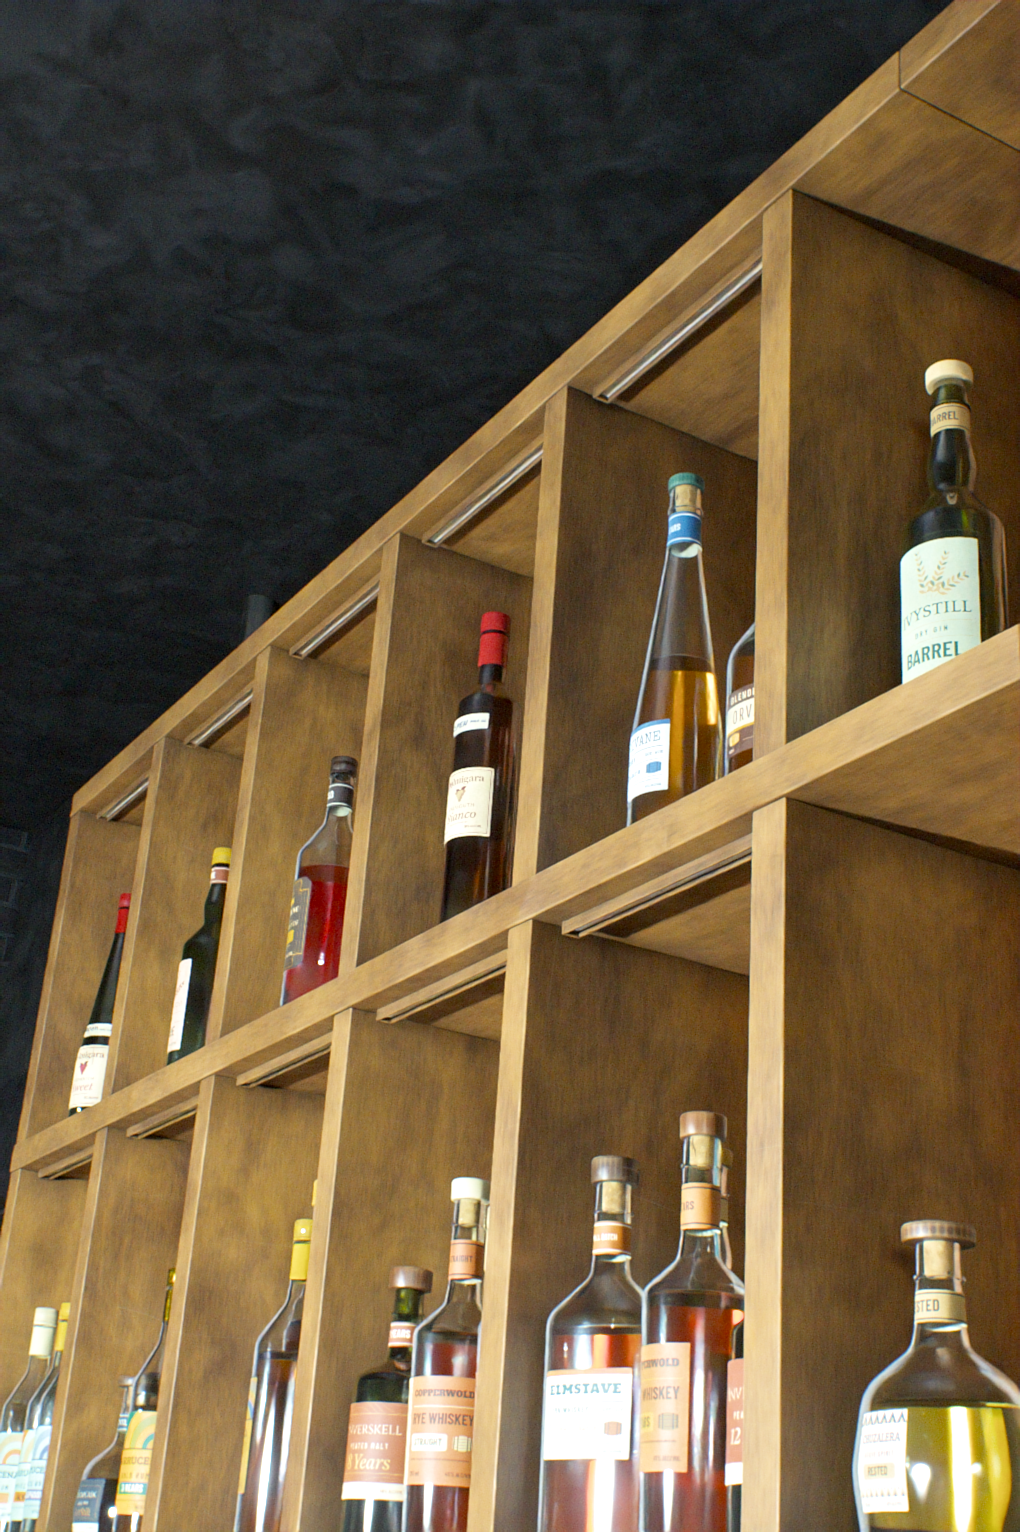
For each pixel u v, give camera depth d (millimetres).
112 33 2329
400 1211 1920
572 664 1800
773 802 1426
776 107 2364
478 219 2585
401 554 2173
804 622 1481
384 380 2930
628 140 2432
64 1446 2362
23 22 2323
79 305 2814
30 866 4662
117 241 2678
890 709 1328
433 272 2691
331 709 2471
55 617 3700
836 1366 1280
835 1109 1347
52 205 2619
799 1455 1244
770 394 1576
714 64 2308
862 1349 1294
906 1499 1164
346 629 2403
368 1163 1919
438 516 2147
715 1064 1739
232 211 2604
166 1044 2588
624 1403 1467
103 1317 2434
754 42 2273
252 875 2341
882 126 1562
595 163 2473
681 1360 1405
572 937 1704
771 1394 1257
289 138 2470
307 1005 2050
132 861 3021
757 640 1498
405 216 2590
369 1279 1881
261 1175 2228
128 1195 2498
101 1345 2422
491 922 1745
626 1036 1700
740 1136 1727
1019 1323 1369
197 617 3661
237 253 2683
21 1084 3602
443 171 2506
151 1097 2386
